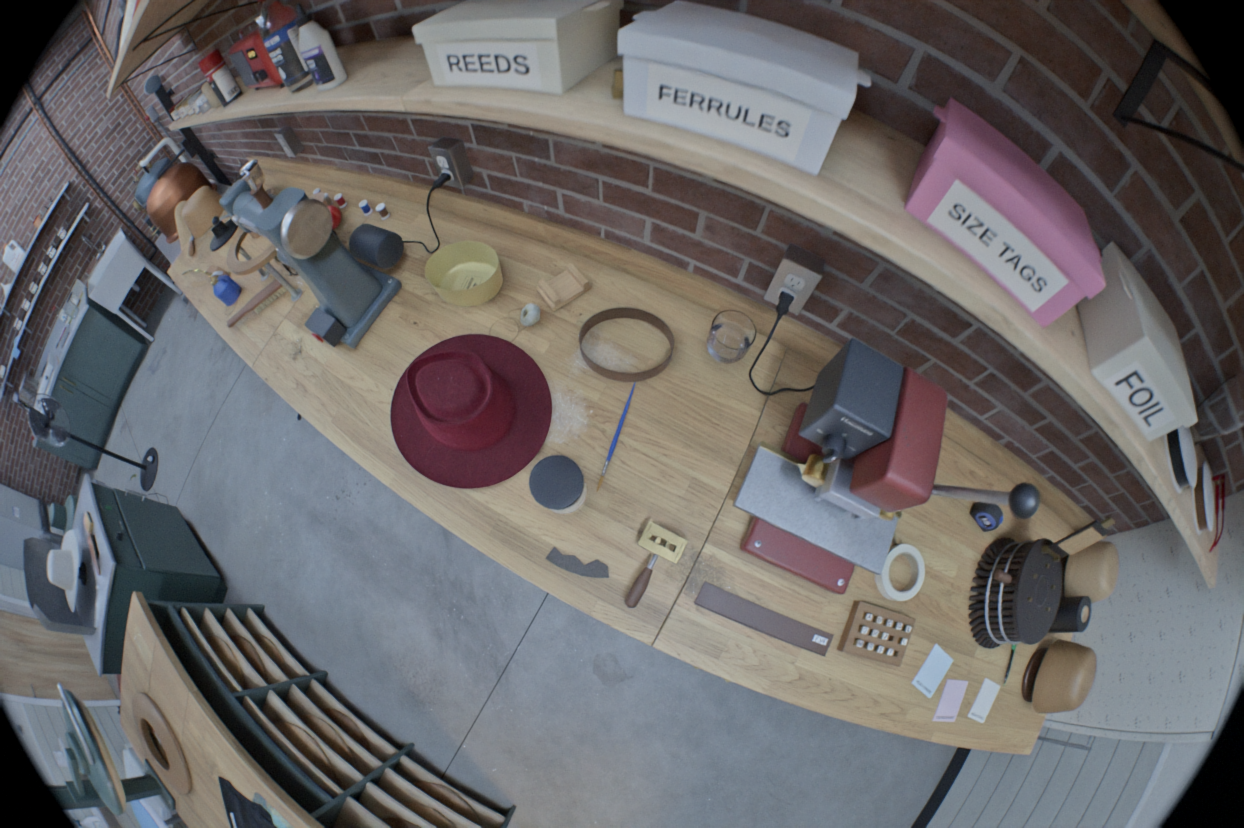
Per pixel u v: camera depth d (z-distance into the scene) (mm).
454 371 682
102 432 1589
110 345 1523
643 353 821
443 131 715
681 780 1208
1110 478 471
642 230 761
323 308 794
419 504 718
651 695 1346
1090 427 448
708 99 280
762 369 809
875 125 347
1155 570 337
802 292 634
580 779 1214
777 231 601
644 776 1219
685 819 1134
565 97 343
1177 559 266
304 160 1044
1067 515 640
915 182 286
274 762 678
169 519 1301
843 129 335
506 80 346
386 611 1440
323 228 590
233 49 363
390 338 843
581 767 1234
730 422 771
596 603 661
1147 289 179
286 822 478
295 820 490
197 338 1957
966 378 607
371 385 804
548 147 662
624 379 789
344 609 1431
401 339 841
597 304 863
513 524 708
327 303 741
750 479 683
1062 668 429
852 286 610
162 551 1067
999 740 484
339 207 1024
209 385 1819
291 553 1503
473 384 675
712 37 241
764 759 1225
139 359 1905
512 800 1166
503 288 882
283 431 1713
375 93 385
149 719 462
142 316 2035
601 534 702
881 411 469
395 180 949
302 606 1420
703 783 1199
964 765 996
